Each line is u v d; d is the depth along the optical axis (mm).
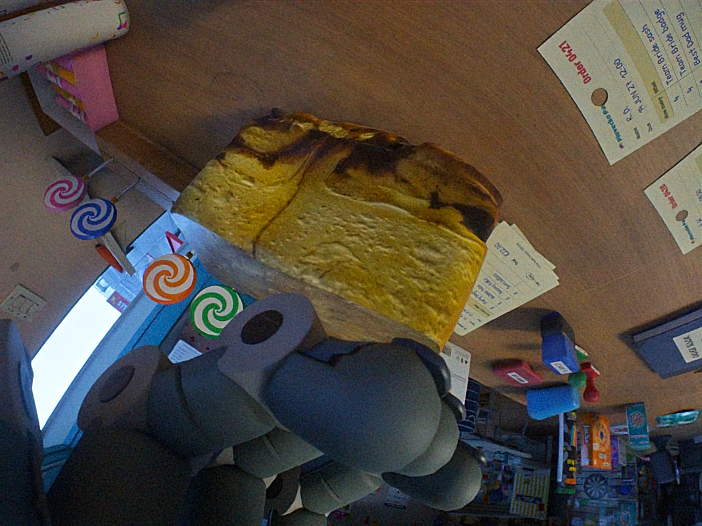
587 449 410
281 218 128
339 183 144
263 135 154
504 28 107
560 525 5355
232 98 207
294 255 114
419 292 106
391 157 149
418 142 188
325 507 68
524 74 123
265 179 140
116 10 134
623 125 112
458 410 55
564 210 177
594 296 225
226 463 57
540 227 199
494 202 137
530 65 117
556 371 248
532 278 236
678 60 66
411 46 136
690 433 392
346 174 146
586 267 205
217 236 117
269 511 64
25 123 245
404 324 99
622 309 218
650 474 1787
